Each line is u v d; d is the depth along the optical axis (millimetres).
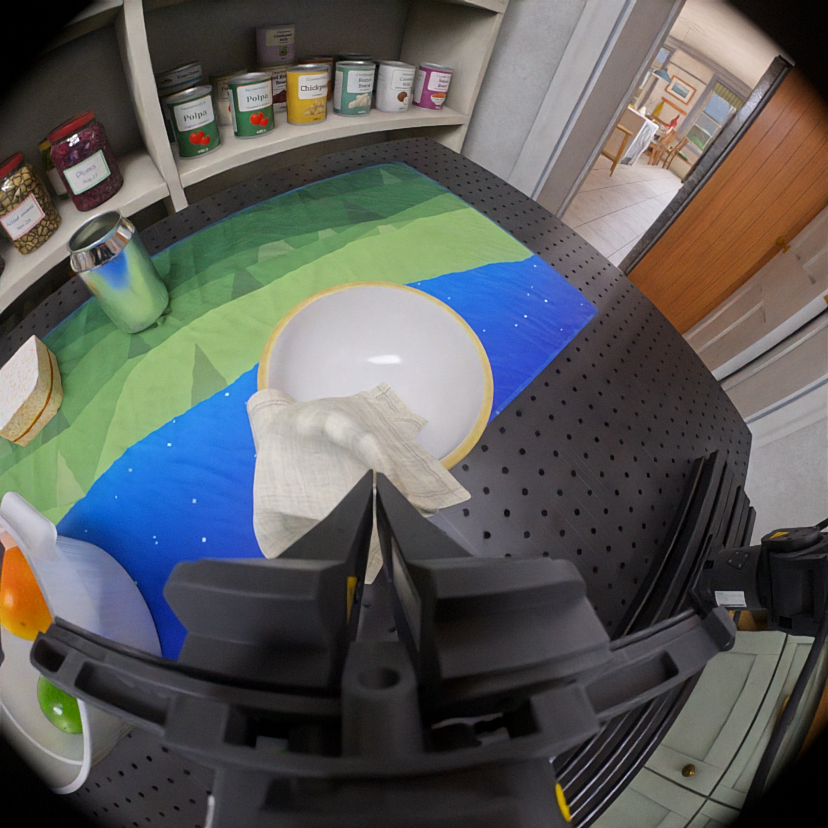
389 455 168
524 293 353
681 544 232
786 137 450
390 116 488
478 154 734
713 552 213
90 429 206
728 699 352
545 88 473
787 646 309
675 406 338
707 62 2417
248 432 237
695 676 169
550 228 435
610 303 387
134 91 207
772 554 135
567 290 374
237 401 245
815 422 376
